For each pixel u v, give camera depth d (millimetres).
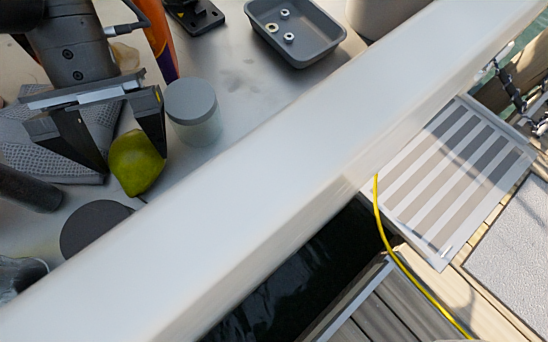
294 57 443
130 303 151
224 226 169
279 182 182
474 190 1345
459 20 251
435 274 1189
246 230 170
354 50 503
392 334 1093
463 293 1164
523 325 1127
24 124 253
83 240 296
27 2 196
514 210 1312
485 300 1158
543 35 1573
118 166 340
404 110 216
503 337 1107
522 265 1214
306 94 216
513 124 1504
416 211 1289
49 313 147
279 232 203
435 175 1367
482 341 699
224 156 190
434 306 1176
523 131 1499
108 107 403
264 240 181
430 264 1201
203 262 162
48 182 372
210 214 172
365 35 511
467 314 1133
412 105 220
